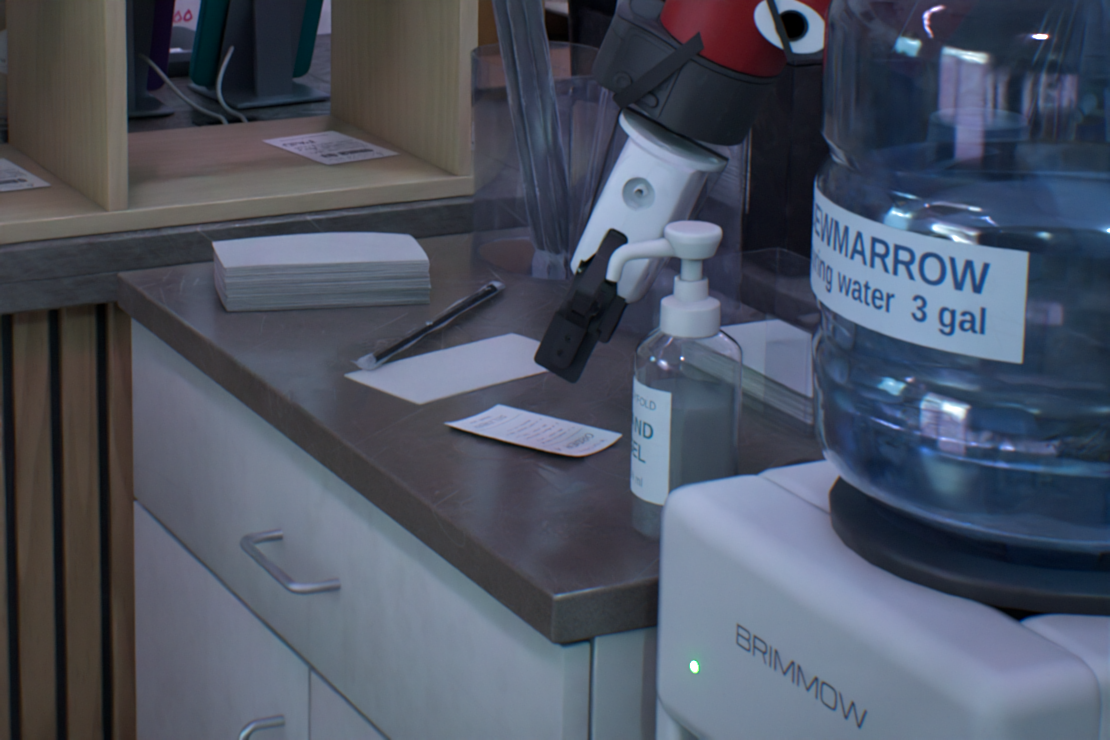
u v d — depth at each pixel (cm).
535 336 202.7
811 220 214.6
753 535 144.0
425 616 171.8
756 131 217.0
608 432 179.6
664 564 151.0
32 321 228.6
